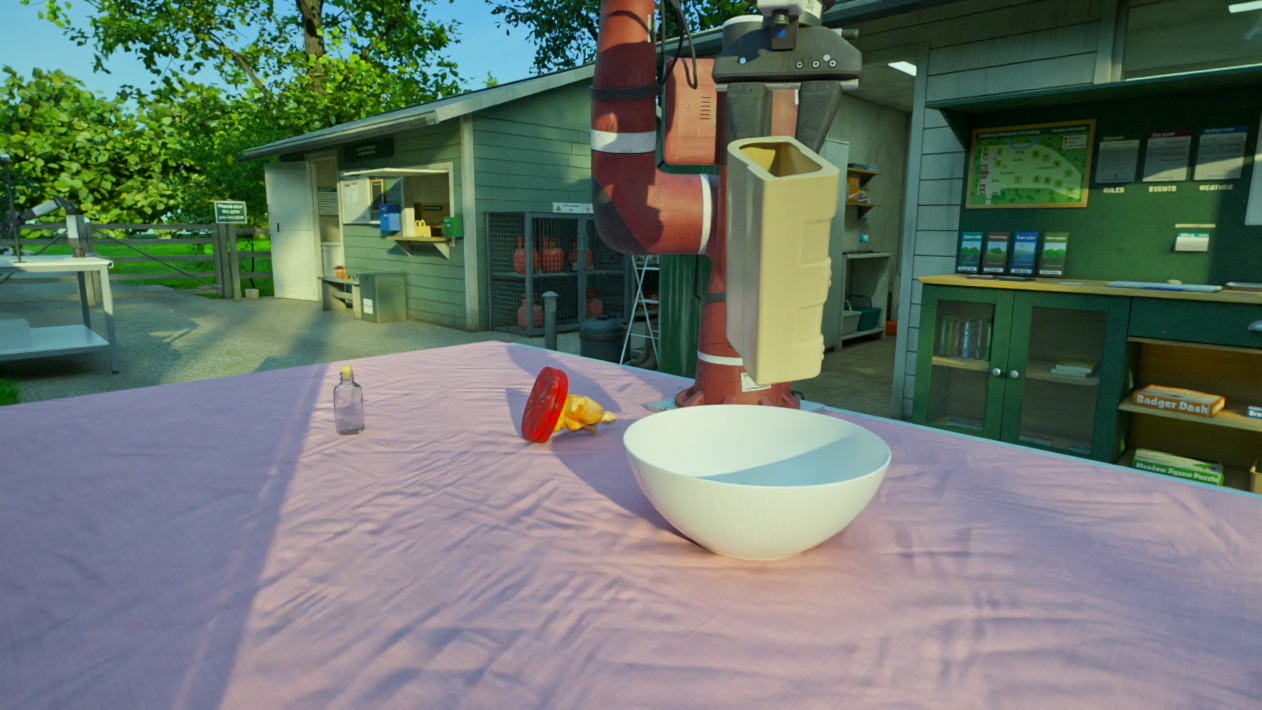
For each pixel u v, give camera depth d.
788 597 0.570
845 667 0.480
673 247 1.142
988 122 3.441
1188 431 3.027
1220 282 2.890
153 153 46.953
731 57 0.658
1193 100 2.884
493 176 7.118
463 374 1.416
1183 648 0.505
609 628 0.524
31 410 1.116
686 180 1.123
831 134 6.445
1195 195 2.915
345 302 9.228
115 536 0.670
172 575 0.597
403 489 0.796
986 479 0.844
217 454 0.911
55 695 0.444
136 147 46.708
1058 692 0.455
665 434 0.768
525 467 0.872
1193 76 2.508
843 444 0.735
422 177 11.961
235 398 1.204
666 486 0.592
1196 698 0.451
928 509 0.752
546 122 7.523
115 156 45.519
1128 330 2.774
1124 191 3.085
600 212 1.125
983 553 0.651
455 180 7.020
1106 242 3.153
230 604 0.552
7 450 0.919
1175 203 2.964
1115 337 2.807
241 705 0.436
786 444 0.782
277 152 8.957
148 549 0.644
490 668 0.475
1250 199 2.793
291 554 0.637
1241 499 0.788
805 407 1.132
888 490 0.806
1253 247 2.806
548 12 13.000
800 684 0.461
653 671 0.473
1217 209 2.870
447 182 12.320
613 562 0.627
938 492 0.801
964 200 3.561
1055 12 3.246
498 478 0.833
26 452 0.912
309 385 1.307
